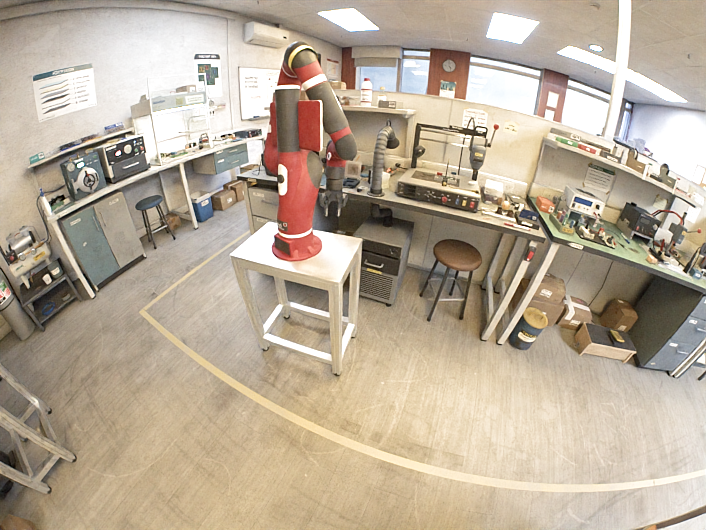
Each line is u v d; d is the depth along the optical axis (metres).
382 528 0.591
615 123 0.915
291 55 0.687
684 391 0.686
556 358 1.223
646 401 0.781
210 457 0.768
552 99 3.866
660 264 0.732
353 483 0.756
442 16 2.472
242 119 3.223
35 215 1.093
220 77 2.615
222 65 2.560
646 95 2.197
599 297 1.444
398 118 1.500
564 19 1.466
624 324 1.190
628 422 0.728
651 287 1.080
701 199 0.713
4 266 0.834
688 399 0.620
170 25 1.675
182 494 0.590
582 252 1.379
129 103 1.690
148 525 0.416
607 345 1.085
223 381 1.109
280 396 1.085
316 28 3.458
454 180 1.200
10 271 0.812
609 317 1.322
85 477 0.449
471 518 0.585
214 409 0.970
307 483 0.744
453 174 1.242
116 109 1.586
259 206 1.553
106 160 1.370
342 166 1.042
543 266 1.024
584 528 0.377
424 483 0.746
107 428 0.707
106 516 0.355
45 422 0.480
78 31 0.870
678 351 0.733
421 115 1.435
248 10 2.311
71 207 1.133
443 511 0.631
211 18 2.069
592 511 0.427
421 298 1.724
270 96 3.586
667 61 0.964
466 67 4.328
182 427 0.852
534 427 0.888
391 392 1.135
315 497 0.695
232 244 2.211
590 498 0.486
